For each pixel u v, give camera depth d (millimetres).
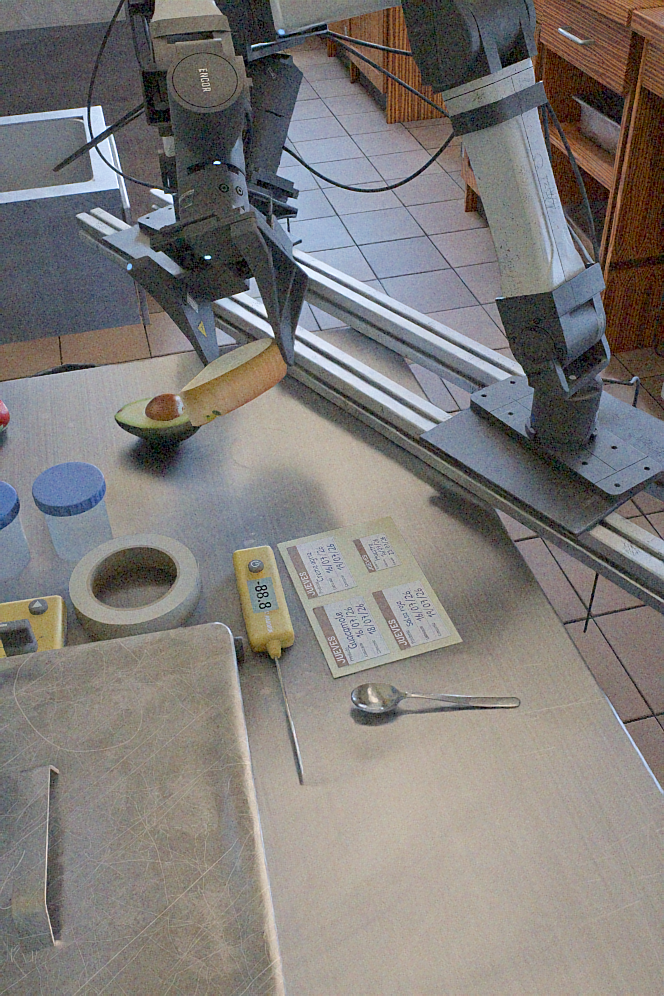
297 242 1283
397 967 599
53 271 1533
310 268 1246
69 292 1562
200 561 882
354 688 753
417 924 619
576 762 709
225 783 606
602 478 870
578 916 621
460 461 911
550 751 716
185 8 811
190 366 1137
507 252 833
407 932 616
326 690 765
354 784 699
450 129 4081
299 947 610
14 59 2695
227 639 695
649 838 661
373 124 4152
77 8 2636
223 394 720
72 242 1511
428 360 1105
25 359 2759
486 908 626
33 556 893
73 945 531
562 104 2728
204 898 550
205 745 629
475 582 852
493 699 751
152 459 1001
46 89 2765
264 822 678
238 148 780
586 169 2532
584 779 697
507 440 934
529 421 925
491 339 2774
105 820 589
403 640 801
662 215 2446
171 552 856
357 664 783
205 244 733
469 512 924
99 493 852
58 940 534
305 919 624
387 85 4042
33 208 1462
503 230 825
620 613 1953
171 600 811
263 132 948
